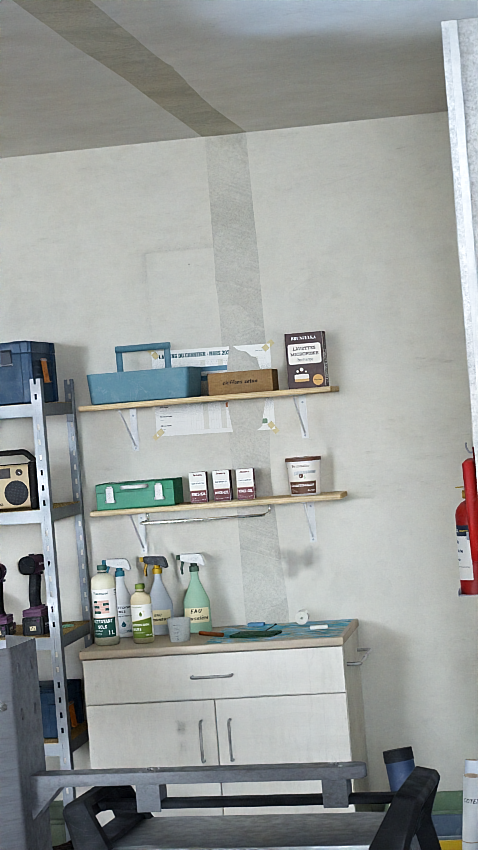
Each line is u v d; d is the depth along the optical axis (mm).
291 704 5860
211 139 6335
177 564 6389
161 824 3407
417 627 6252
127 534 6417
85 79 5107
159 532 6397
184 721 5921
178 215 6361
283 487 6320
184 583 6386
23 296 6462
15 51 4652
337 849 3133
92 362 6425
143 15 4353
